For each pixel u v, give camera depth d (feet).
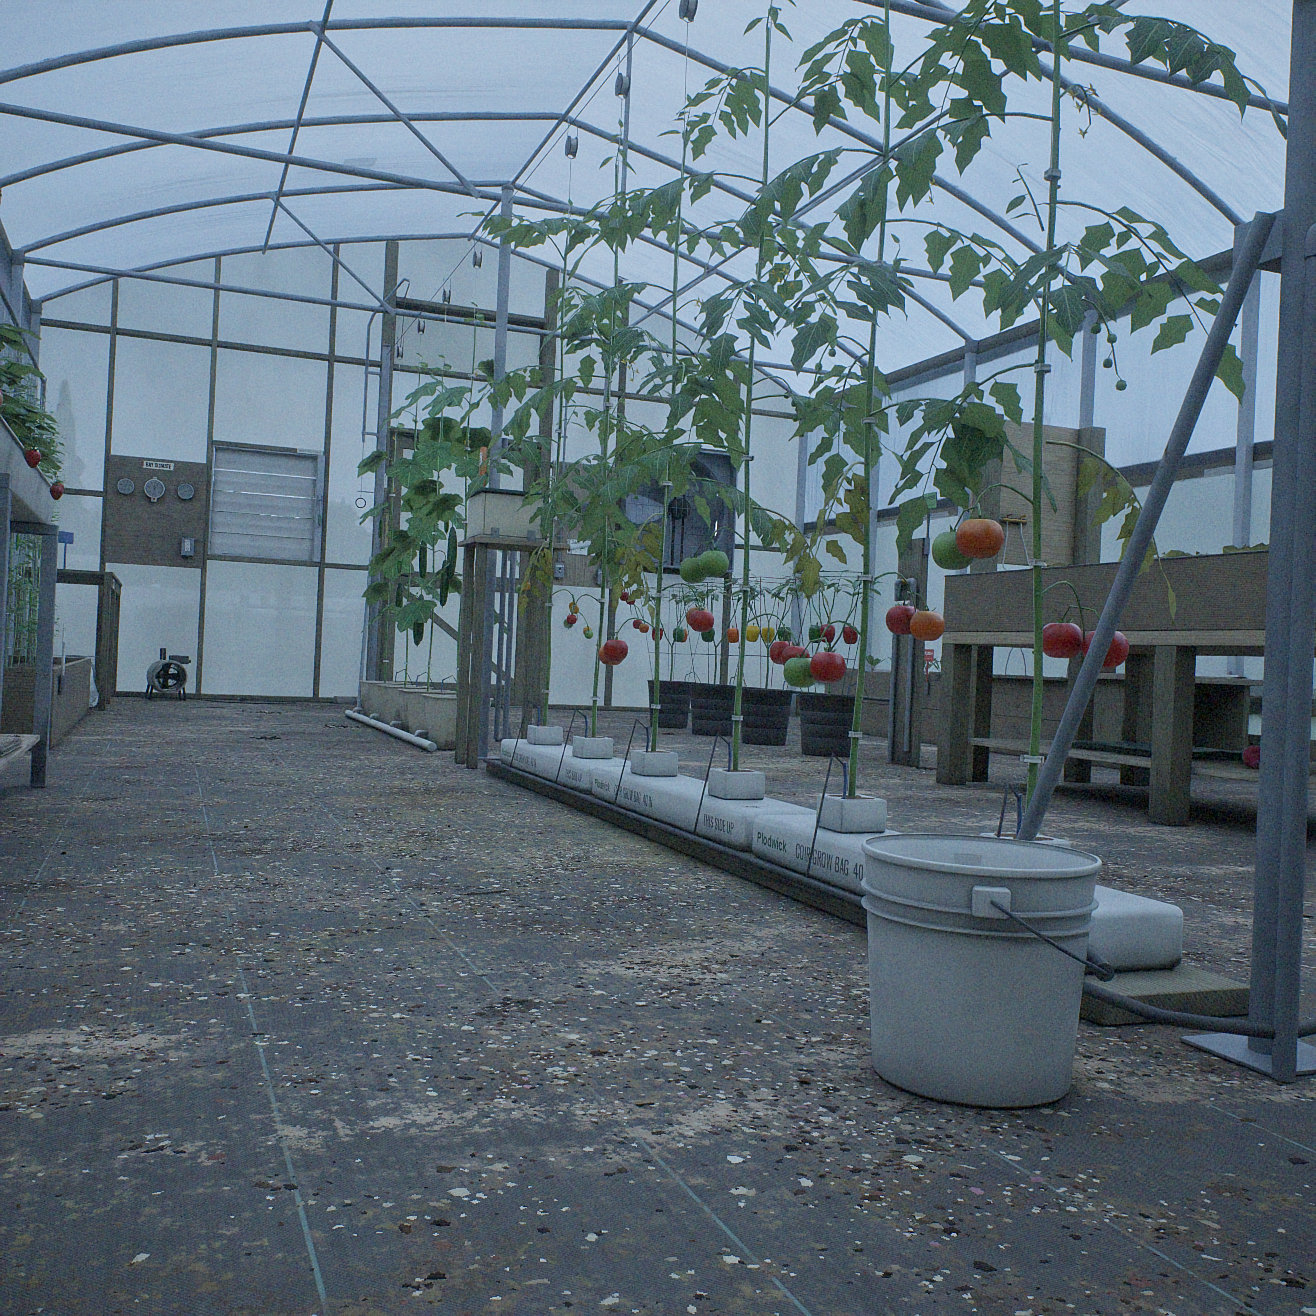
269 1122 3.769
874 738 26.276
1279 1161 3.820
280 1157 3.516
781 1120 3.976
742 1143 3.771
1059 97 6.367
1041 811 5.692
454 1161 3.542
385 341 31.731
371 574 22.856
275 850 8.706
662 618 34.898
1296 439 4.857
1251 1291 2.991
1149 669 17.308
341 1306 2.738
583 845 9.575
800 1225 3.236
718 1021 5.042
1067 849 4.657
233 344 30.416
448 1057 4.445
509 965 5.794
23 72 18.045
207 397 30.507
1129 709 17.376
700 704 24.564
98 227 25.724
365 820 10.412
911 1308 2.840
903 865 4.235
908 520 7.516
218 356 30.586
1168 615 12.726
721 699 24.492
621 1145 3.713
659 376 10.068
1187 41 5.745
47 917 6.347
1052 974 4.159
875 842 4.729
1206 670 22.036
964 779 16.231
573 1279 2.902
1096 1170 3.686
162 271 30.102
